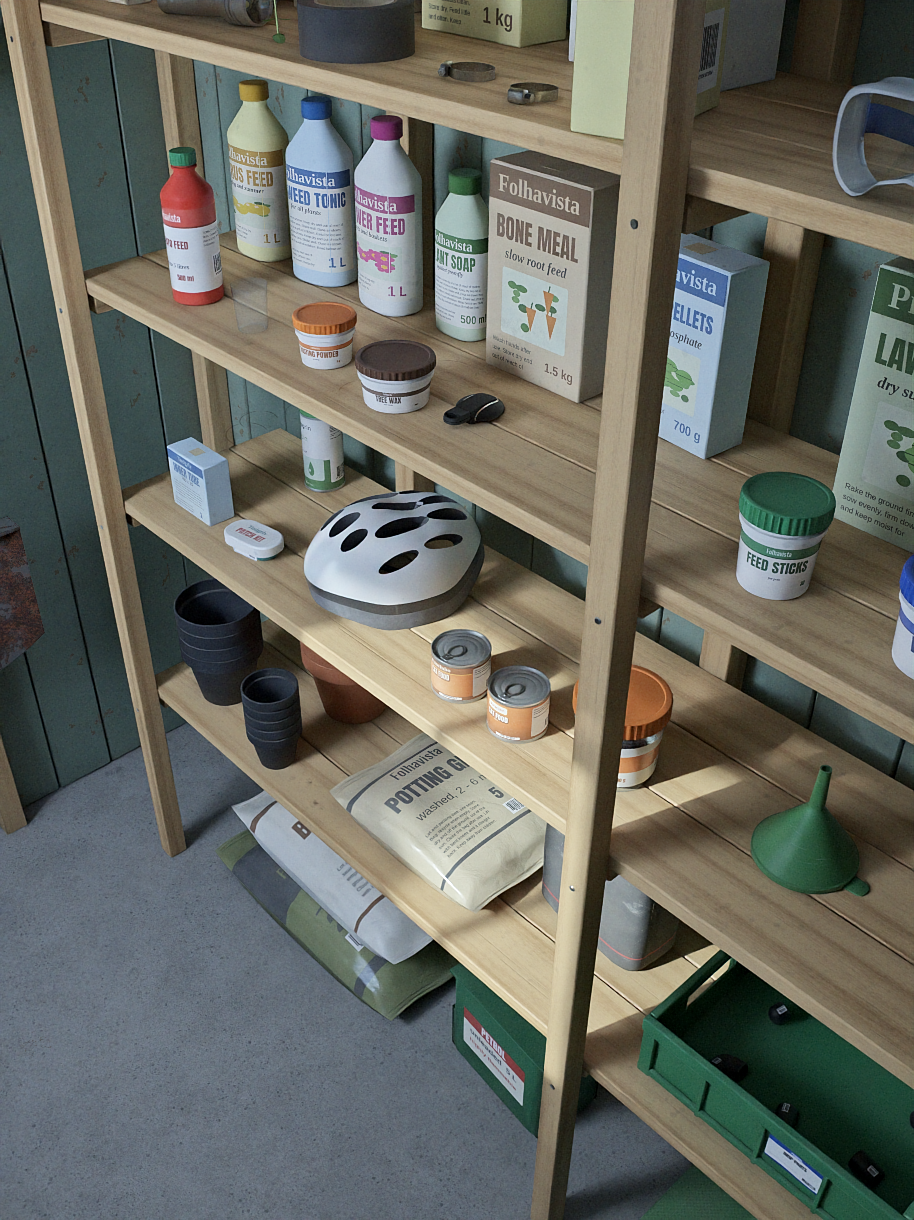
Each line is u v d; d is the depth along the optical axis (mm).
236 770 2519
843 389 1274
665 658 1556
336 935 2065
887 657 975
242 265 1707
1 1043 1978
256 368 1422
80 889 2252
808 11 1083
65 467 2142
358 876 2028
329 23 1118
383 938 1958
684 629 1608
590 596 1076
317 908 2098
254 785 2483
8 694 2273
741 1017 1548
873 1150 1395
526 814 1771
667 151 831
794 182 824
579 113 917
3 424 2019
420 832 1741
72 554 2235
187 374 2236
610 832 1255
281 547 1732
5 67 1760
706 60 952
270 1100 1900
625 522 1007
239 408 2257
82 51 1829
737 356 1193
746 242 1291
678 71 802
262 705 1831
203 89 1925
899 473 1076
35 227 1905
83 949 2139
